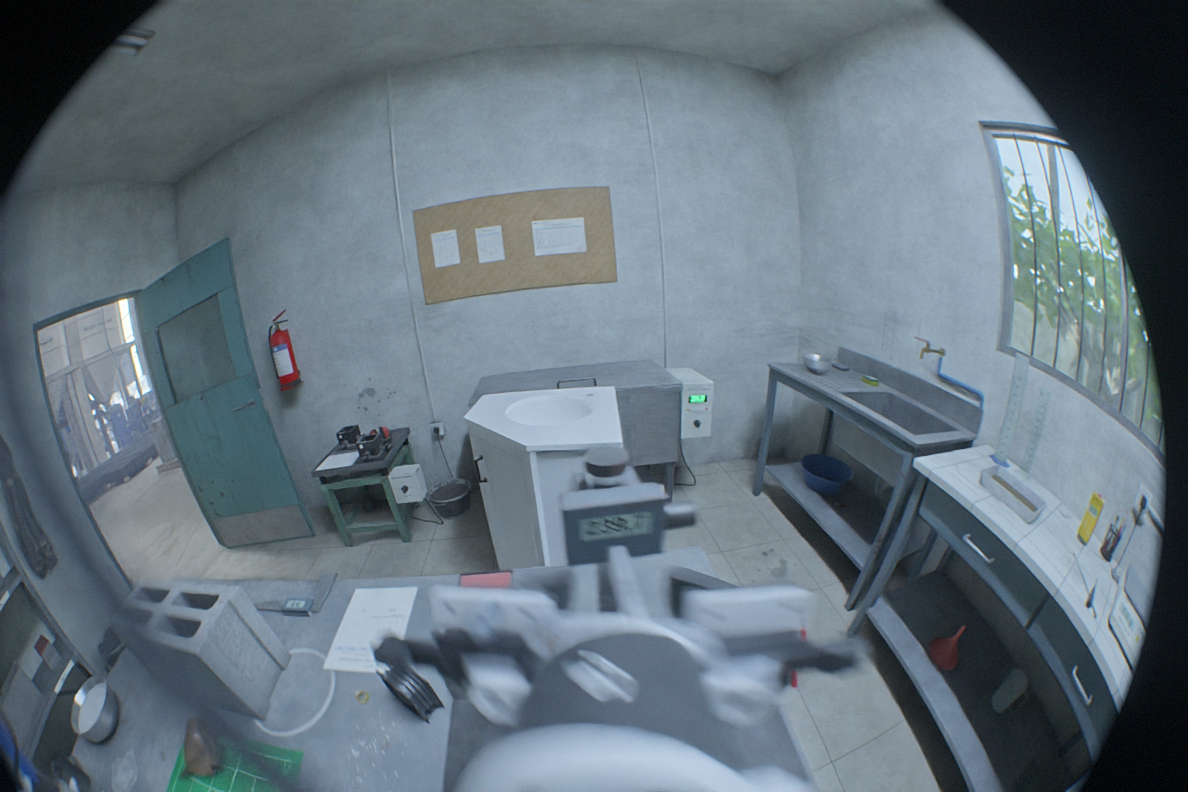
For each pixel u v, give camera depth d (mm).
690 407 1828
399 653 118
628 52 1250
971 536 613
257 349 2047
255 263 1755
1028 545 391
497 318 2121
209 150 1147
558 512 1183
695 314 2143
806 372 1666
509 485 1290
